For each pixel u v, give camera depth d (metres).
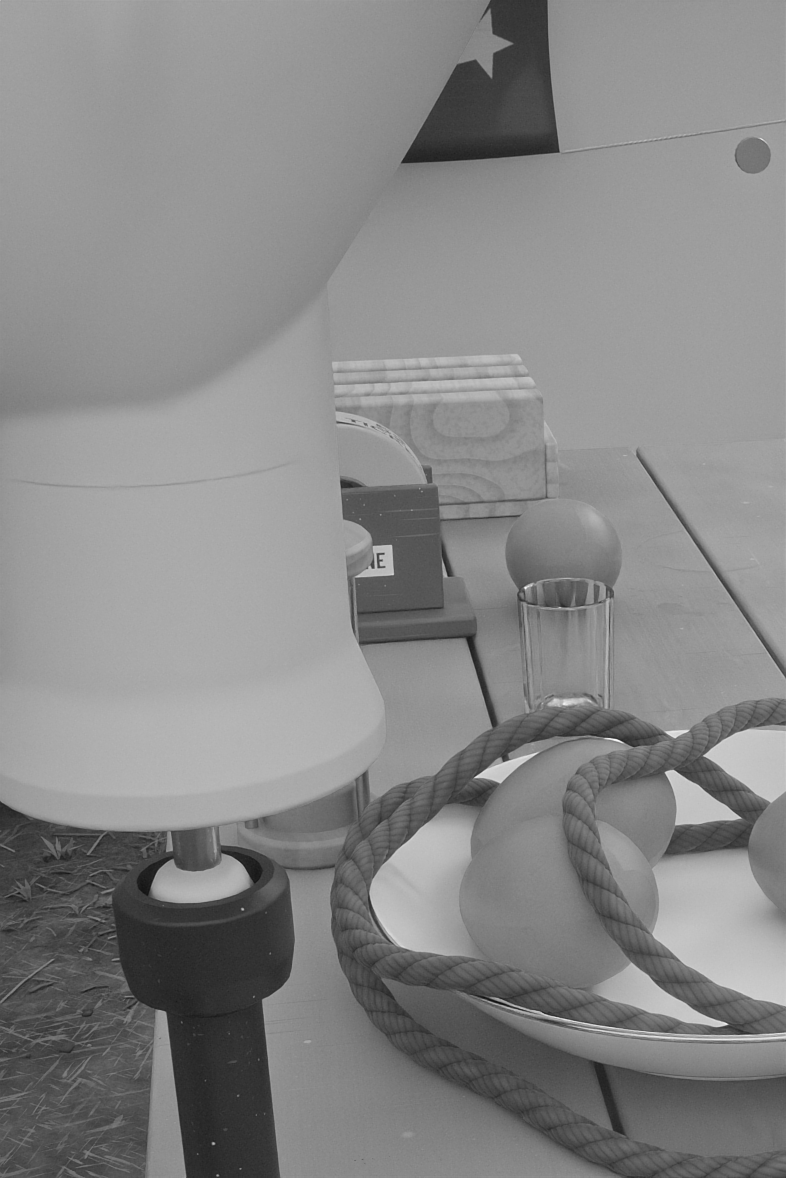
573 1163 0.662
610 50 2.884
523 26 2.779
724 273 3.032
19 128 0.419
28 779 0.498
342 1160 0.662
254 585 0.492
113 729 0.491
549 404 3.045
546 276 2.977
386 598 1.105
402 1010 0.724
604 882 0.690
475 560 1.232
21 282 0.438
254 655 0.497
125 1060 2.152
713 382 3.087
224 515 0.482
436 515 1.095
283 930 0.555
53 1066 2.139
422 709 1.015
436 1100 0.695
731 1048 0.648
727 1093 0.701
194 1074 0.565
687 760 0.790
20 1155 1.990
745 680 1.055
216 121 0.428
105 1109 2.067
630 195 2.963
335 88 0.441
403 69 0.454
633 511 1.327
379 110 0.455
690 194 2.980
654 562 1.231
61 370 0.454
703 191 2.982
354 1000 0.756
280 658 0.503
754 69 2.935
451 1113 0.688
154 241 0.437
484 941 0.724
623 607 1.157
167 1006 0.547
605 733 0.795
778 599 1.171
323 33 0.432
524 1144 0.672
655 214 2.980
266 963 0.551
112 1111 2.063
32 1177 1.957
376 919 0.712
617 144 2.845
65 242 0.433
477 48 2.764
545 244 2.960
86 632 0.485
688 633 1.119
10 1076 2.120
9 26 0.409
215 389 0.471
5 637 0.499
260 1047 0.572
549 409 3.048
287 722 0.505
